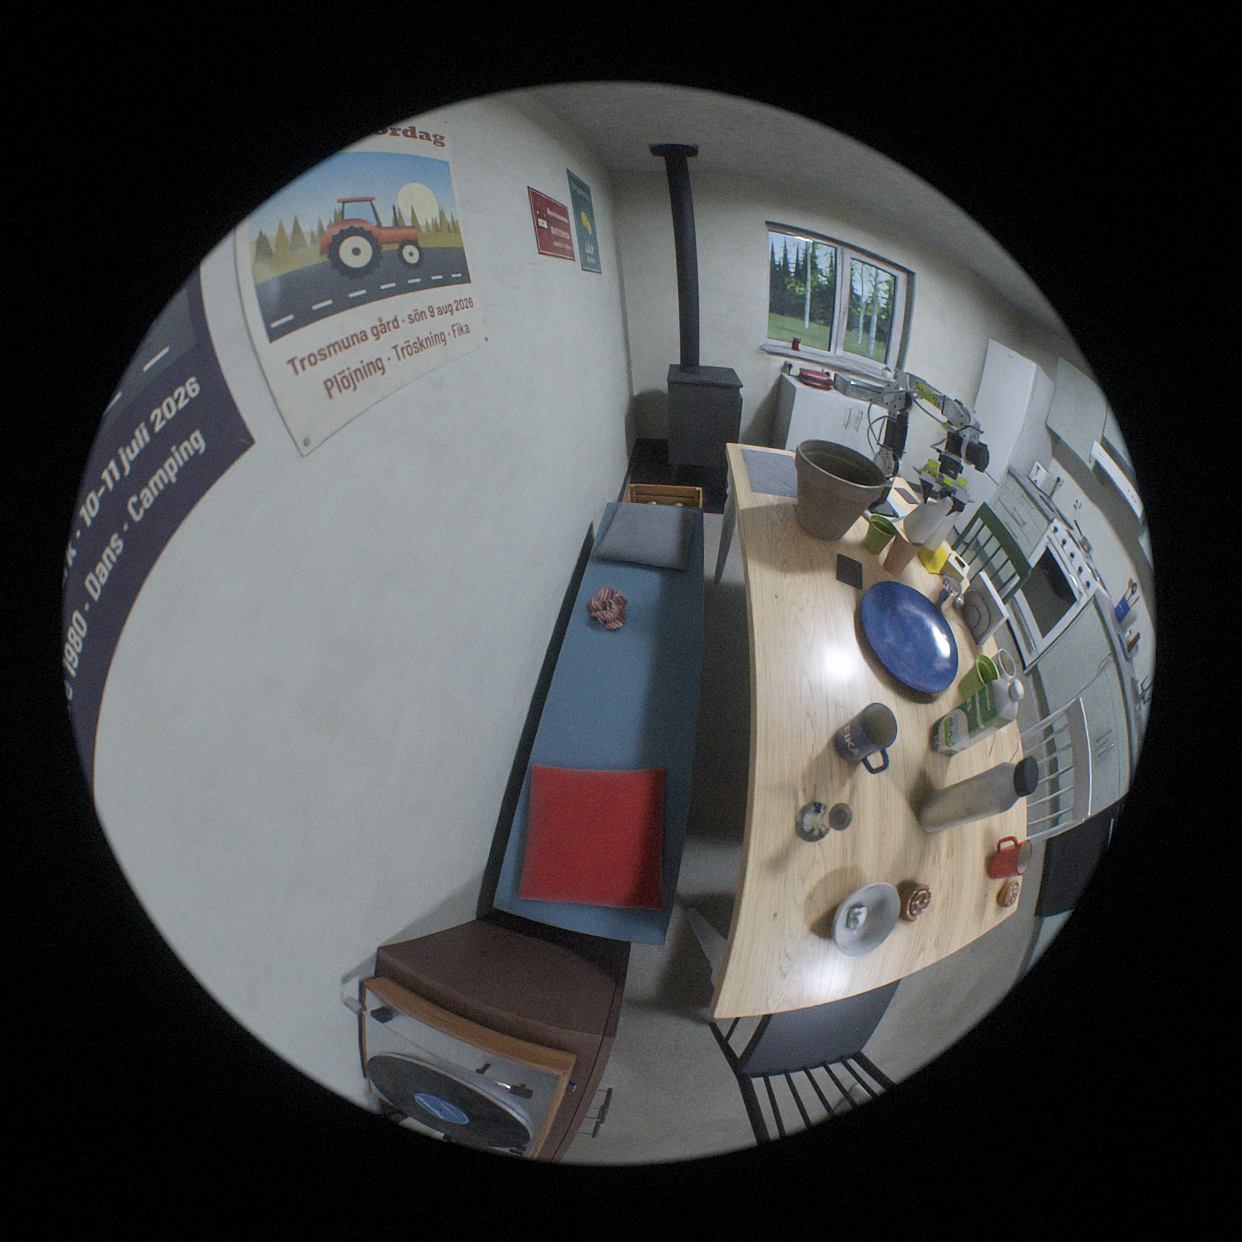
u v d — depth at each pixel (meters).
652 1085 0.330
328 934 0.213
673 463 2.071
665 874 0.622
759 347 1.725
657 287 1.510
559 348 0.849
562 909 0.586
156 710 0.085
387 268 0.208
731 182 0.616
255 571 0.212
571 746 0.830
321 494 0.282
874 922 0.269
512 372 0.636
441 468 0.497
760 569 0.735
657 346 1.908
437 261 0.280
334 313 0.184
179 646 0.122
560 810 0.677
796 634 0.626
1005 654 0.413
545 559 1.024
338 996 0.150
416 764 0.498
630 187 0.804
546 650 1.112
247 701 0.204
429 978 0.272
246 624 0.206
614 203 0.939
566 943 0.620
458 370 0.462
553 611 1.144
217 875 0.094
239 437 0.149
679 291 1.246
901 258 0.587
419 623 0.504
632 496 1.926
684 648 0.967
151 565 0.081
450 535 0.558
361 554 0.366
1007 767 0.204
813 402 1.634
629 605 1.077
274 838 0.199
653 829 0.646
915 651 0.553
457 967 0.345
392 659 0.445
